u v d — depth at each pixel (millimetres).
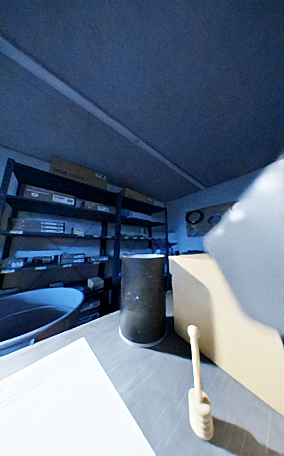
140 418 116
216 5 491
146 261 223
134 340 200
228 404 126
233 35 561
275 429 109
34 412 119
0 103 833
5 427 109
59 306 806
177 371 159
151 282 218
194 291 206
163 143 1160
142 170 1583
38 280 1211
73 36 565
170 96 793
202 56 624
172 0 481
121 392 136
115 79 711
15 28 544
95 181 1323
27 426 110
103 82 725
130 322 208
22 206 1059
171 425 111
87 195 1467
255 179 1559
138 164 1465
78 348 192
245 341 145
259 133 1055
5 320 677
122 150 1247
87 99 801
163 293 233
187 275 216
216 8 497
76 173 1210
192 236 2151
